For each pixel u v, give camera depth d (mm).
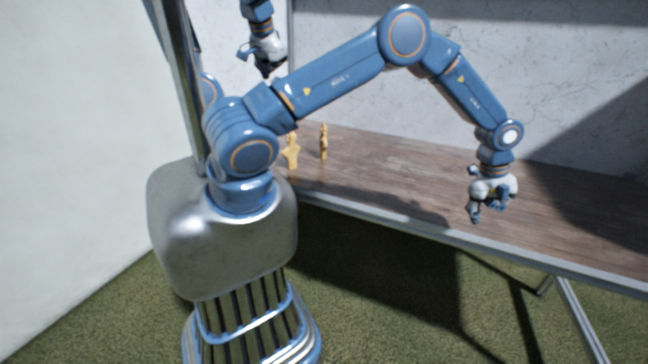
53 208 1095
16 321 1067
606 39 906
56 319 1204
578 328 1111
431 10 1056
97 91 1145
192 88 502
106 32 1125
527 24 965
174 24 440
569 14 911
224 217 518
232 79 1026
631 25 868
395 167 1044
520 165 1126
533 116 1097
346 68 412
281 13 1225
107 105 1195
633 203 901
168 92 1468
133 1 1195
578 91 1002
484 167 568
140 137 1377
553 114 1067
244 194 478
